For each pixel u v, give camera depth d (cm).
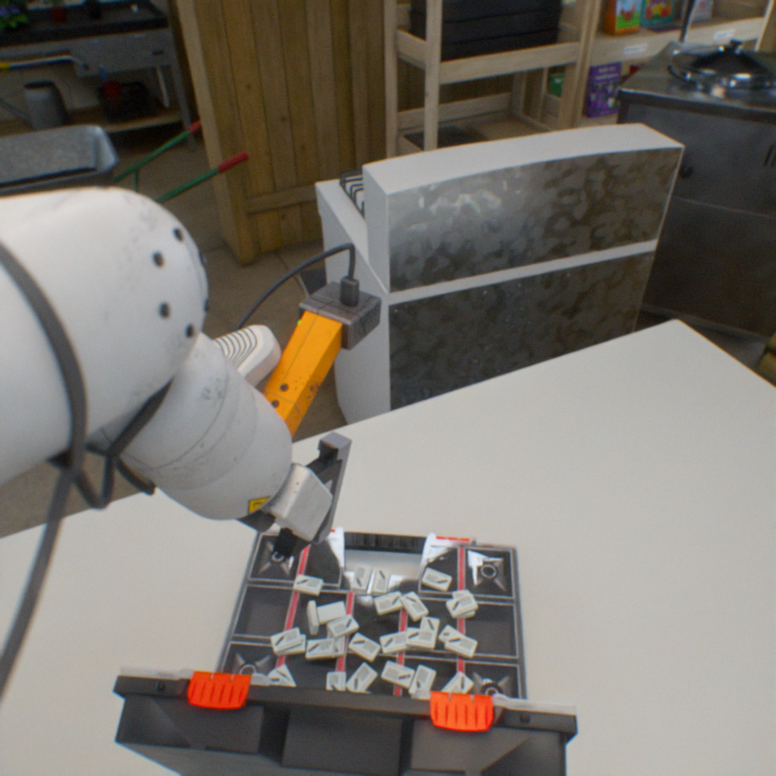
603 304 162.0
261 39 258.0
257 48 259.3
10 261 16.7
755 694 74.1
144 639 80.3
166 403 27.8
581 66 262.4
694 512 93.8
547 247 144.7
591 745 70.2
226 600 84.2
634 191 143.1
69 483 19.2
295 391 40.8
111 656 78.7
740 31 285.7
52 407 17.6
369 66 283.7
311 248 323.1
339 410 232.0
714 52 222.4
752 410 109.9
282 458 36.2
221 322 275.2
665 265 244.7
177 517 94.5
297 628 74.2
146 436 27.7
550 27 245.6
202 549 90.2
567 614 81.9
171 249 21.7
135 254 20.2
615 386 115.1
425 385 158.9
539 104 292.2
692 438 105.1
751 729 71.2
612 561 87.7
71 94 401.0
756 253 225.3
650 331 127.5
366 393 182.0
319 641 73.2
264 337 39.3
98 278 19.0
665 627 80.4
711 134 211.7
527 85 324.9
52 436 18.1
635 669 76.5
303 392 40.9
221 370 29.4
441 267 138.5
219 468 31.6
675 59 228.6
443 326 149.0
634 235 151.1
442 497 96.6
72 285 18.2
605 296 160.5
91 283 18.7
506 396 113.5
